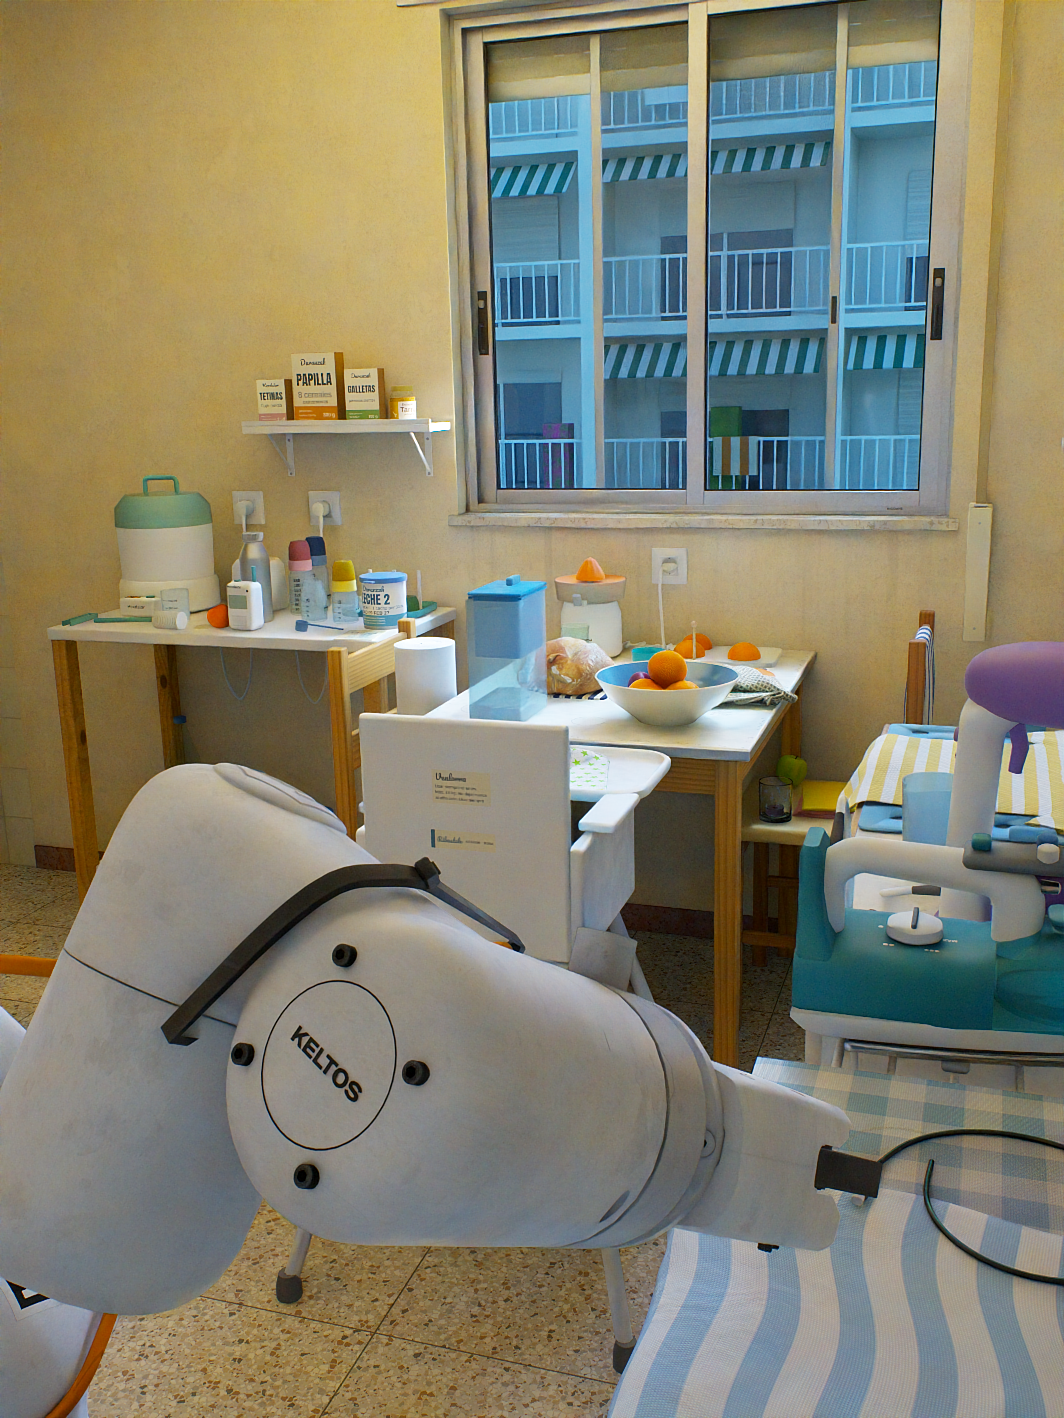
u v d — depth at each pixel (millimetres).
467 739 1947
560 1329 2038
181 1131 338
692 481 3250
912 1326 723
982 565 2982
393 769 1996
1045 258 2847
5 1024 674
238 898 337
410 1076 292
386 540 3464
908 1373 689
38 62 3466
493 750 1938
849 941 1050
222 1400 1916
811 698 3212
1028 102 2793
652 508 3290
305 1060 309
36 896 3827
